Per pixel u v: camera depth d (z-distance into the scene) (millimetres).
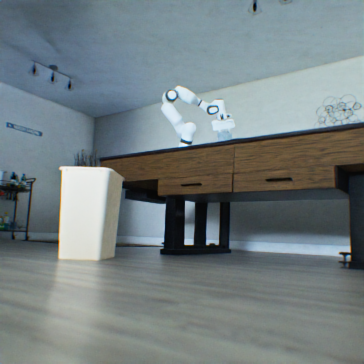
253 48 4152
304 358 450
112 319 615
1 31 4009
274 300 876
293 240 4373
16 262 1619
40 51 4420
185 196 2582
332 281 1359
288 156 2083
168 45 4159
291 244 4367
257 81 4962
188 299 841
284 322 644
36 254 2220
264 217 4628
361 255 2007
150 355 438
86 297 814
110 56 4474
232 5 3401
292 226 4404
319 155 1982
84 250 1918
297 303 847
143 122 6113
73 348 453
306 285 1202
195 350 465
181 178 2489
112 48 4279
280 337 544
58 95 5825
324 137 1980
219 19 3627
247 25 3710
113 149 6451
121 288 970
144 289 969
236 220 4852
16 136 5551
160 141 5833
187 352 455
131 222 5952
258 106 4899
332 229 4134
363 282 1368
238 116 5058
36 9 3585
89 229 1929
